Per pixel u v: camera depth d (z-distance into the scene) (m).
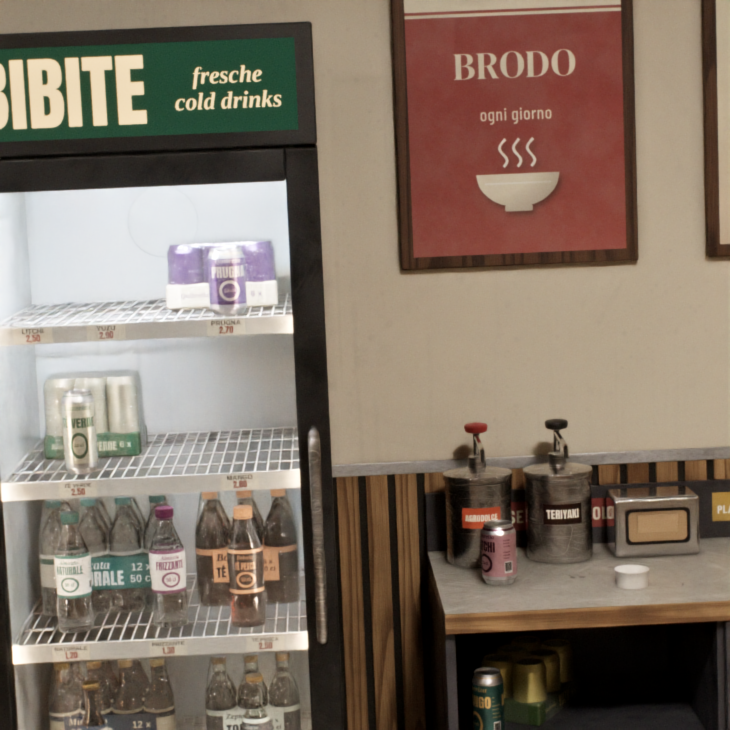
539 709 3.363
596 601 3.187
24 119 2.895
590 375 3.618
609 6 3.500
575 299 3.598
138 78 2.893
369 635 3.677
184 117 2.903
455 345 3.602
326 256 3.571
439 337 3.599
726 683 3.180
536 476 3.465
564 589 3.280
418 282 3.584
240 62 2.895
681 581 3.302
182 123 2.904
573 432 3.632
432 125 3.518
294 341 2.958
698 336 3.615
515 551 3.334
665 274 3.597
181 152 2.916
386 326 3.593
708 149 3.542
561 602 3.190
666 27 3.535
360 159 3.549
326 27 3.514
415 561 3.649
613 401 3.627
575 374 3.617
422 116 3.515
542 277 3.590
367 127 3.542
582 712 3.440
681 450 3.638
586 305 3.600
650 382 3.624
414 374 3.607
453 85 3.510
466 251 3.552
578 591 3.262
